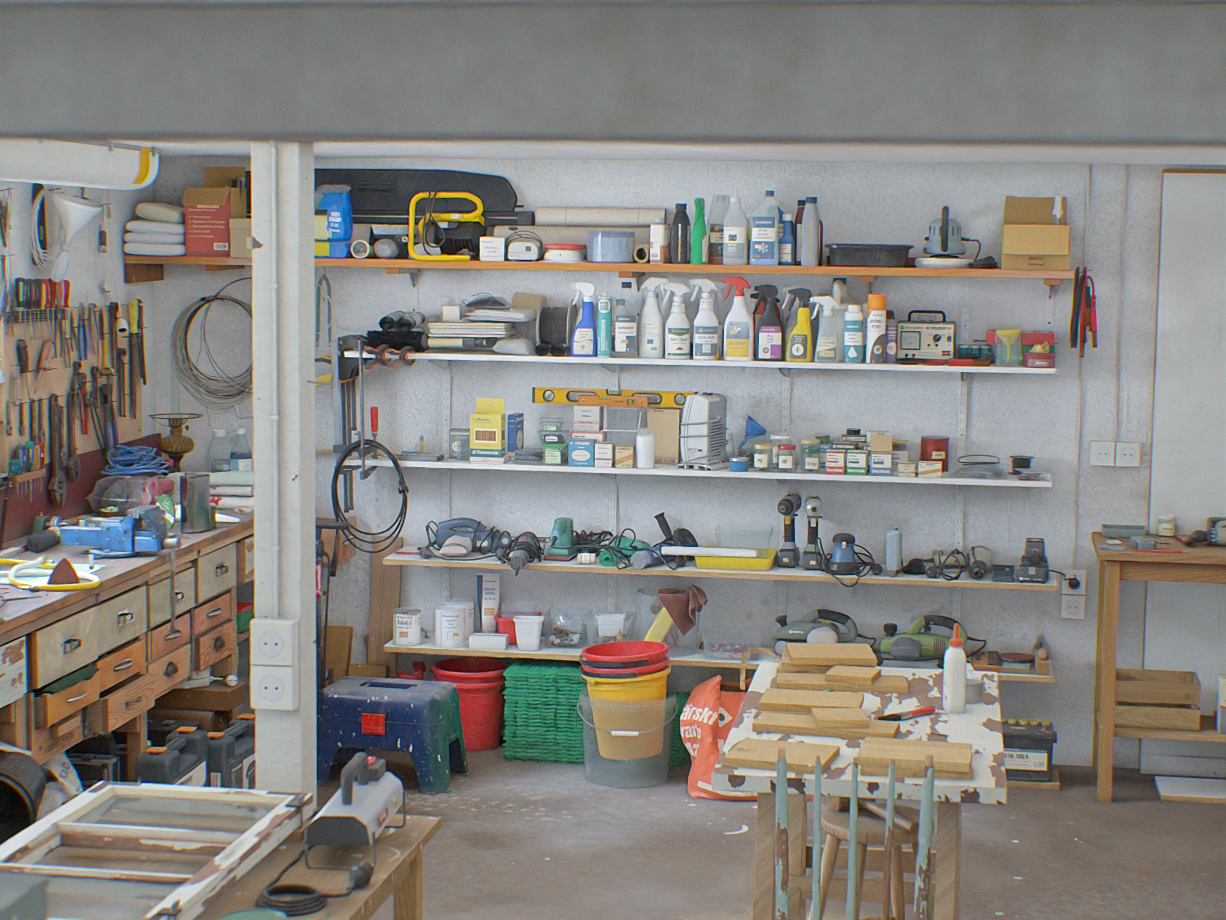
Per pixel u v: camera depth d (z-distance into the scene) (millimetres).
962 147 5750
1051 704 7875
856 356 7582
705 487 8001
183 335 8275
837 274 7537
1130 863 6706
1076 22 1649
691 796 7398
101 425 7690
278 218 4172
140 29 1773
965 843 6898
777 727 5166
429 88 1738
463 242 7881
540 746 7839
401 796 4138
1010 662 7680
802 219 7671
